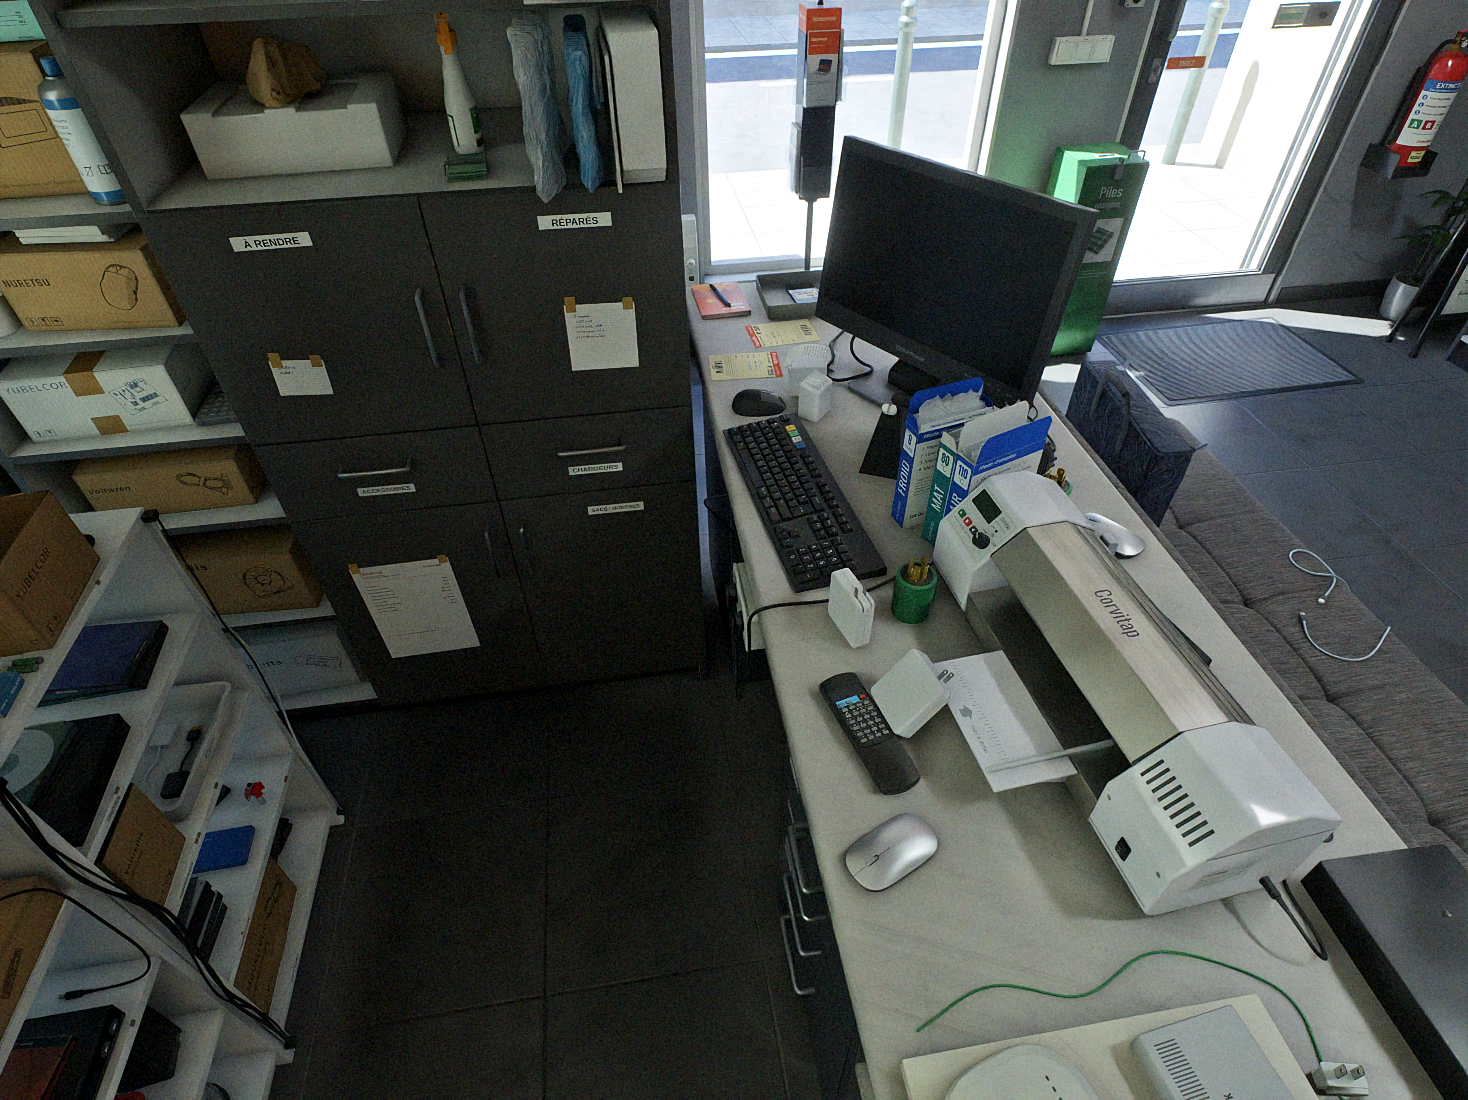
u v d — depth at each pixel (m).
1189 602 1.198
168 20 1.114
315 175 1.365
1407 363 3.446
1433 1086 0.746
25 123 1.233
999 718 0.980
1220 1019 0.748
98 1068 1.082
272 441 1.531
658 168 1.279
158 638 1.360
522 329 1.460
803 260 3.438
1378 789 1.511
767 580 1.241
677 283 1.448
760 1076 1.540
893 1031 0.784
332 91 1.401
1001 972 0.822
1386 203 3.604
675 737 2.101
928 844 0.907
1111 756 0.939
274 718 1.650
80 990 1.167
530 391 1.546
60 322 1.399
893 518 1.344
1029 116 3.112
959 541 1.145
